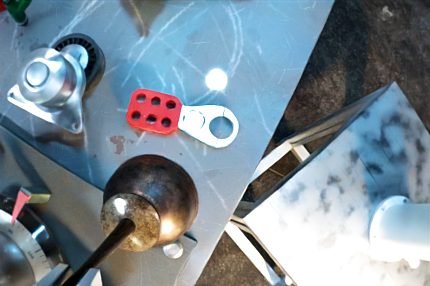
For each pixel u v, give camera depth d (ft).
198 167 1.041
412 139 1.836
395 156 1.794
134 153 1.019
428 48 4.948
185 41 1.107
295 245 1.620
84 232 0.906
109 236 0.556
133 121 1.002
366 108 1.827
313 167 1.704
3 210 0.744
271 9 1.180
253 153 1.074
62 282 0.399
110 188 0.724
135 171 0.726
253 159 1.071
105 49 1.062
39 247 0.745
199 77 1.092
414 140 1.837
